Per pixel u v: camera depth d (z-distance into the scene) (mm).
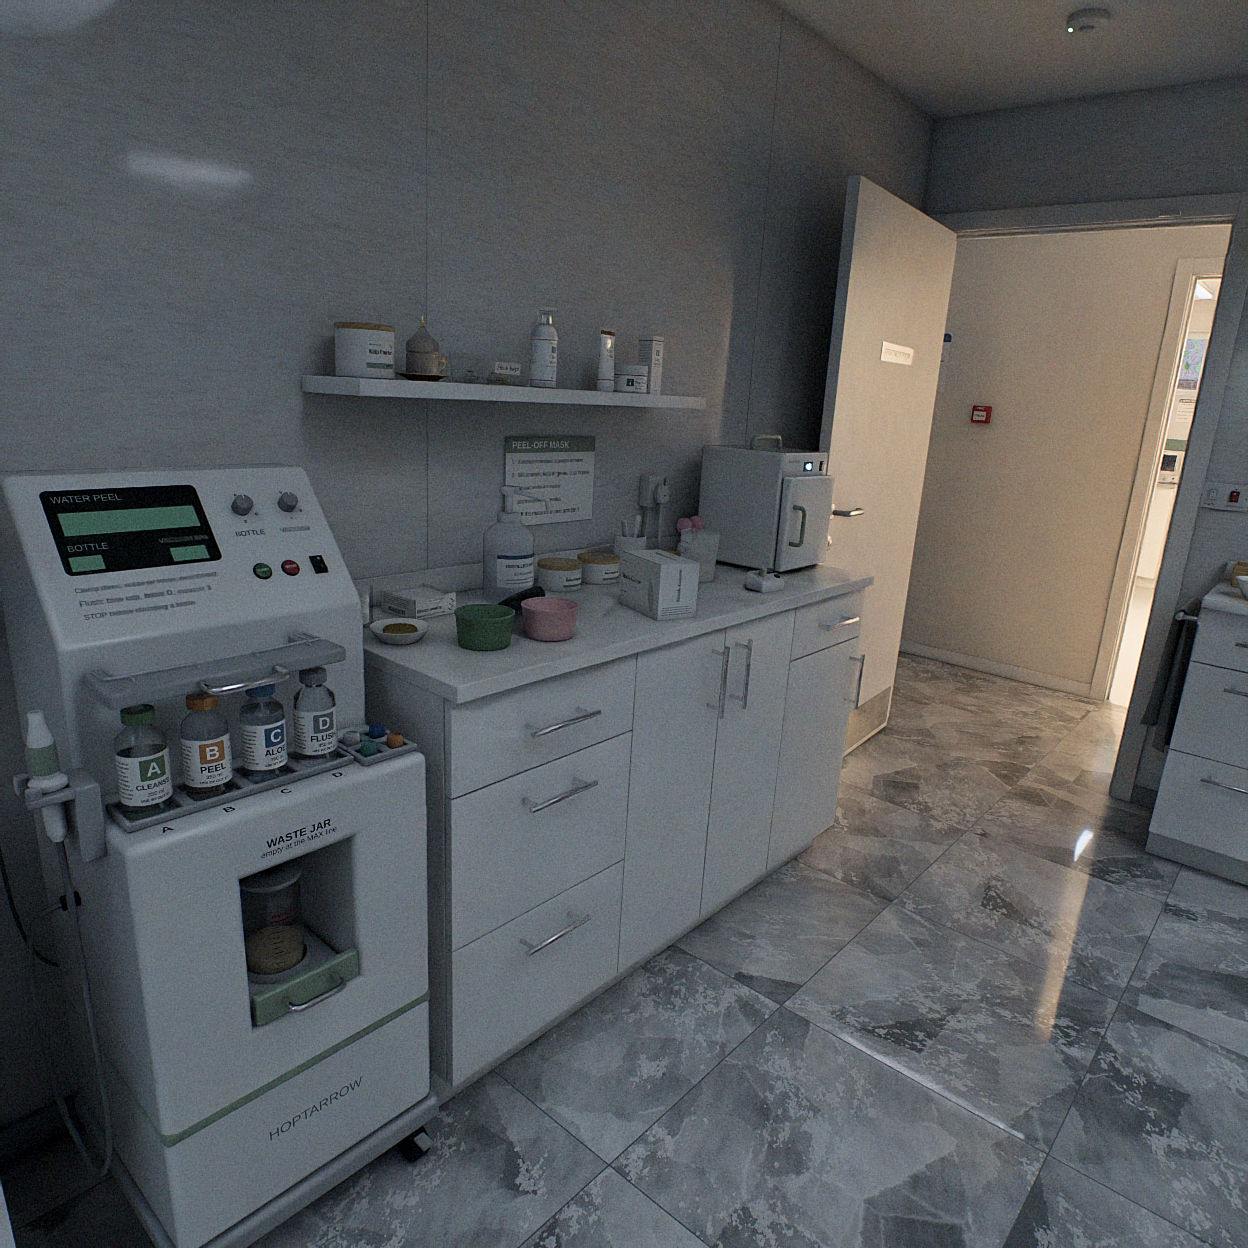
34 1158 1463
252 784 1162
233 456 1502
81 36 1197
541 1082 1712
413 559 1843
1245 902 2500
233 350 1461
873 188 2559
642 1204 1460
